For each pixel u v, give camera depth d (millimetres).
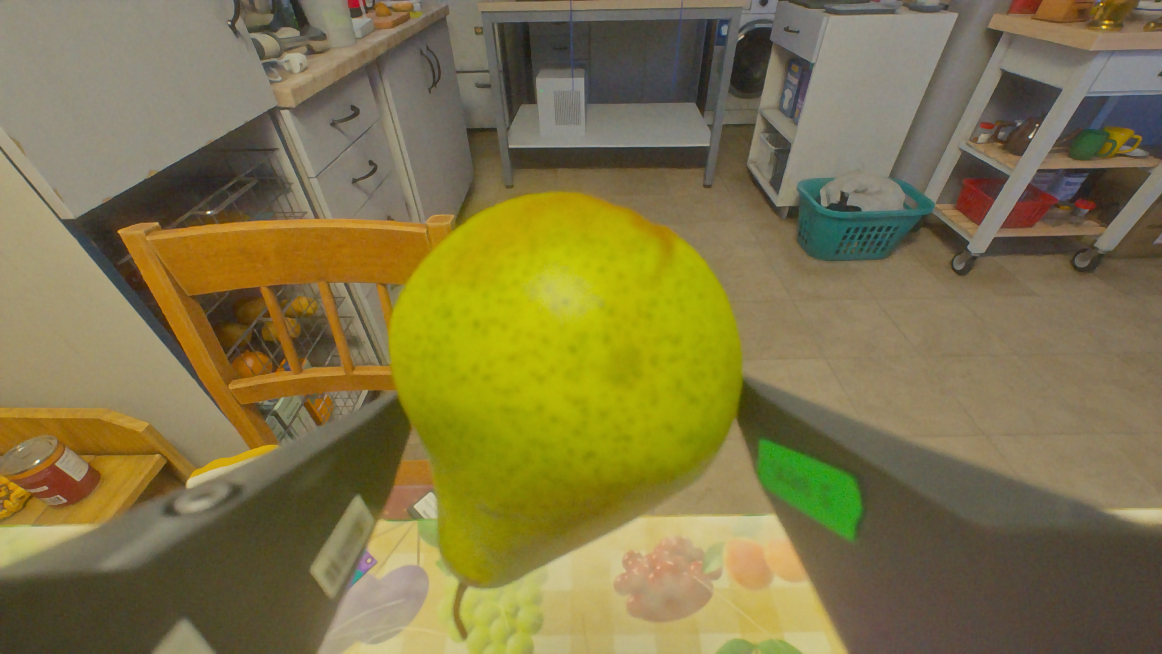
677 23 3056
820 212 1890
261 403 963
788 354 1611
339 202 1164
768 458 87
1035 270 1973
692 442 77
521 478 74
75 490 717
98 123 598
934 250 2109
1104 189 2042
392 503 694
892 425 1373
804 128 2053
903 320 1738
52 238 585
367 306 1313
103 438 770
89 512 716
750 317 1768
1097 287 1873
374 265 572
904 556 57
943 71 1891
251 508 60
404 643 325
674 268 79
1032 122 1683
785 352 1619
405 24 1609
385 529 387
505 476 75
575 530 87
